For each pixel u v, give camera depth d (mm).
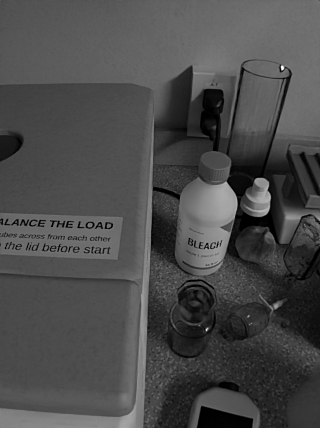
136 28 469
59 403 139
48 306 172
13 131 307
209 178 349
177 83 529
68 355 152
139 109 338
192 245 401
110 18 459
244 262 463
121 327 165
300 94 533
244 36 472
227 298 419
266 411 317
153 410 316
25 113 328
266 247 441
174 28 468
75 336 160
